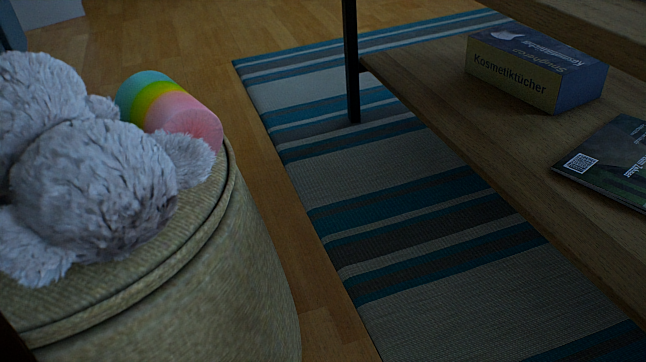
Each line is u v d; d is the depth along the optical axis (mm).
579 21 441
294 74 1457
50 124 367
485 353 686
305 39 1691
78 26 2007
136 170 346
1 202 422
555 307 737
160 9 2098
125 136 364
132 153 349
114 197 333
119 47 1777
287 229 934
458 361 680
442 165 1041
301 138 1172
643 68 392
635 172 694
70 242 334
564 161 727
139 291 381
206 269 425
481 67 961
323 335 741
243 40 1731
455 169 1026
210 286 430
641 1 459
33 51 1818
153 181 353
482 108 887
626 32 407
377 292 787
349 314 767
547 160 749
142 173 349
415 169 1037
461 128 840
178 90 470
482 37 951
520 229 872
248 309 480
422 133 1146
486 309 744
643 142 749
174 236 405
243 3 2069
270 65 1523
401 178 1017
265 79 1446
